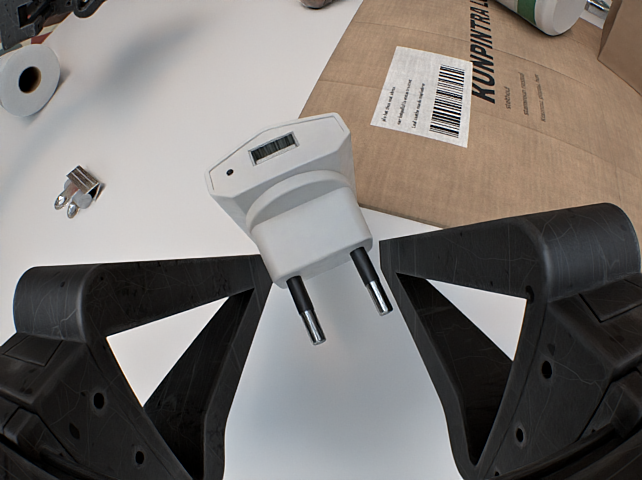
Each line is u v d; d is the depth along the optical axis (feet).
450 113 0.502
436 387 0.206
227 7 0.785
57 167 0.647
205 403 0.184
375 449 0.353
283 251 0.275
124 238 0.519
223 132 0.569
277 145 0.279
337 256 0.282
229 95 0.607
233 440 0.377
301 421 0.379
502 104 0.499
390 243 0.293
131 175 0.572
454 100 0.512
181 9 0.854
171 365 0.426
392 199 0.458
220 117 0.586
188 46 0.723
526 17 0.552
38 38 1.318
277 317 0.434
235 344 0.240
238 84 0.616
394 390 0.379
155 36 0.800
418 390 0.374
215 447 0.178
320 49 0.625
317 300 0.435
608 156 0.433
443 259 0.178
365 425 0.367
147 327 0.452
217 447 0.181
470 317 0.397
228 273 0.241
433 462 0.334
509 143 0.468
